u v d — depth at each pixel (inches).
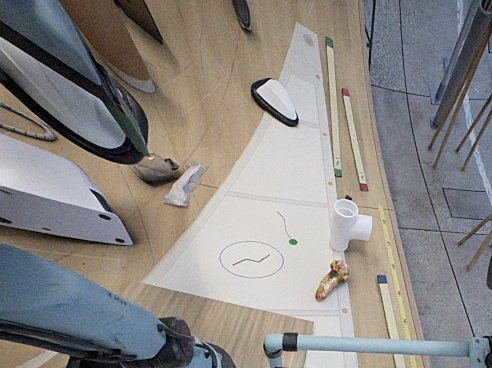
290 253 31.63
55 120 20.43
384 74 115.01
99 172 30.36
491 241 90.76
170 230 29.45
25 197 24.16
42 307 9.77
